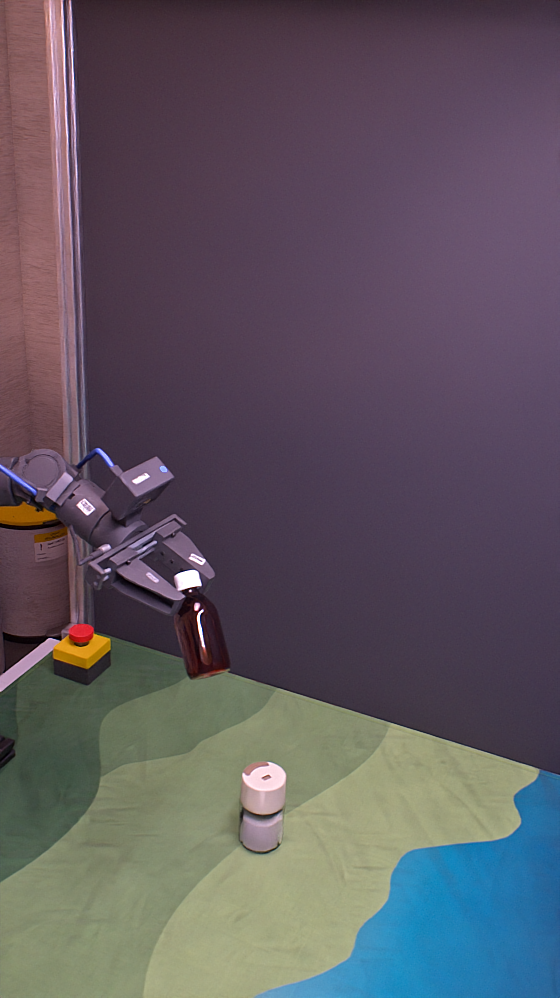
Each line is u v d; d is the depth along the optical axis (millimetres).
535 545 1333
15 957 1111
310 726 1522
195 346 1440
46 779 1380
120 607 1690
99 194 1414
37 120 2771
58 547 2871
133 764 1418
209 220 1357
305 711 1556
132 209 1401
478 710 1466
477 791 1407
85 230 1445
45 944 1129
